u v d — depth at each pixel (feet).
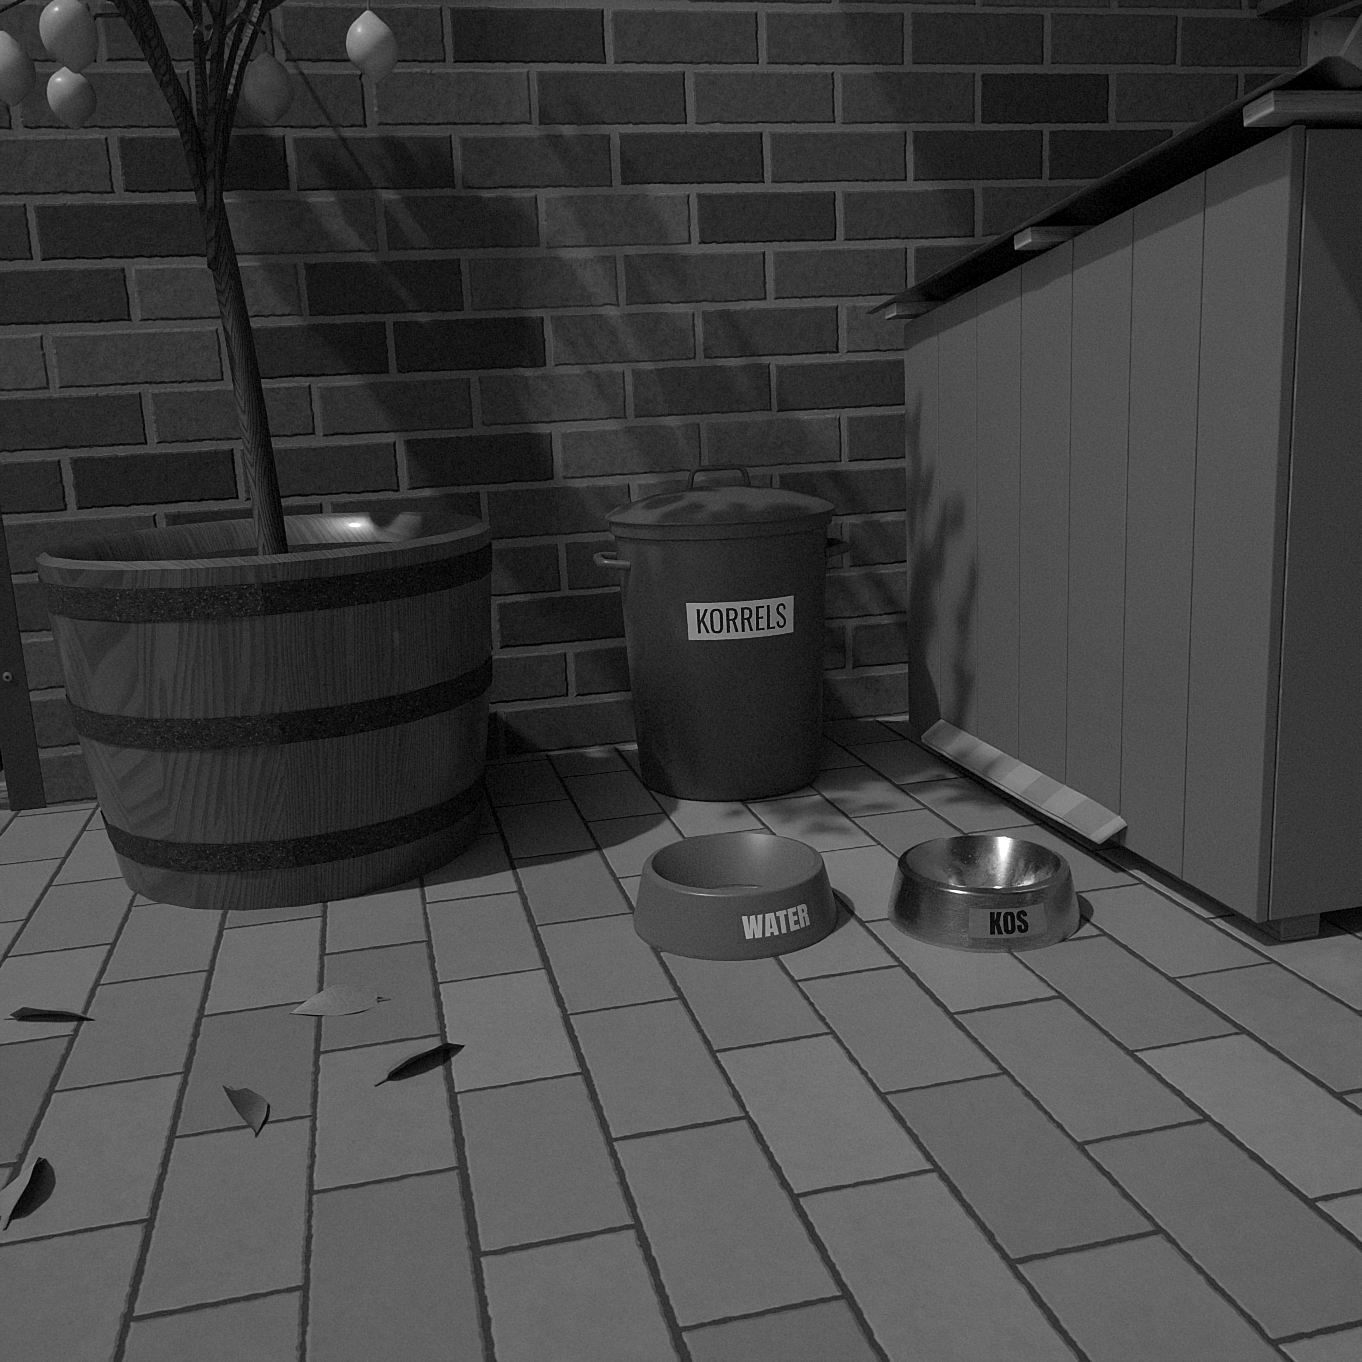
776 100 6.665
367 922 4.896
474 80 6.325
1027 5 6.864
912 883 4.544
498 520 6.751
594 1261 2.933
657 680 6.064
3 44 4.743
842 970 4.310
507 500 6.742
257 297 6.291
